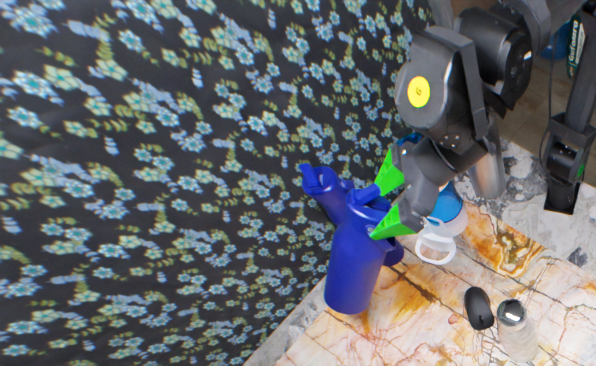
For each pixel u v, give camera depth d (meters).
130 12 0.321
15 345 0.378
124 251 0.413
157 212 0.419
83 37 0.306
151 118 0.370
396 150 0.395
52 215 0.349
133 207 0.398
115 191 0.378
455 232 0.723
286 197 0.547
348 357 0.660
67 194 0.349
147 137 0.376
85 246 0.382
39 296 0.372
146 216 0.412
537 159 0.794
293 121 0.493
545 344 0.669
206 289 0.520
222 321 0.570
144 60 0.344
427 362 0.658
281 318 0.673
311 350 0.663
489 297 0.696
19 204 0.327
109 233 0.392
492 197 0.756
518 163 0.791
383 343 0.668
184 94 0.382
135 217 0.404
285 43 0.435
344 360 0.658
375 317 0.683
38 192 0.333
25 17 0.278
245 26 0.394
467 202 0.759
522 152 0.800
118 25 0.319
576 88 0.531
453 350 0.664
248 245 0.537
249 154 0.469
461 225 0.718
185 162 0.415
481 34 0.290
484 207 0.757
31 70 0.294
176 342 0.525
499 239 0.734
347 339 0.670
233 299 0.566
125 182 0.381
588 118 0.565
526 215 0.752
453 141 0.307
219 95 0.408
